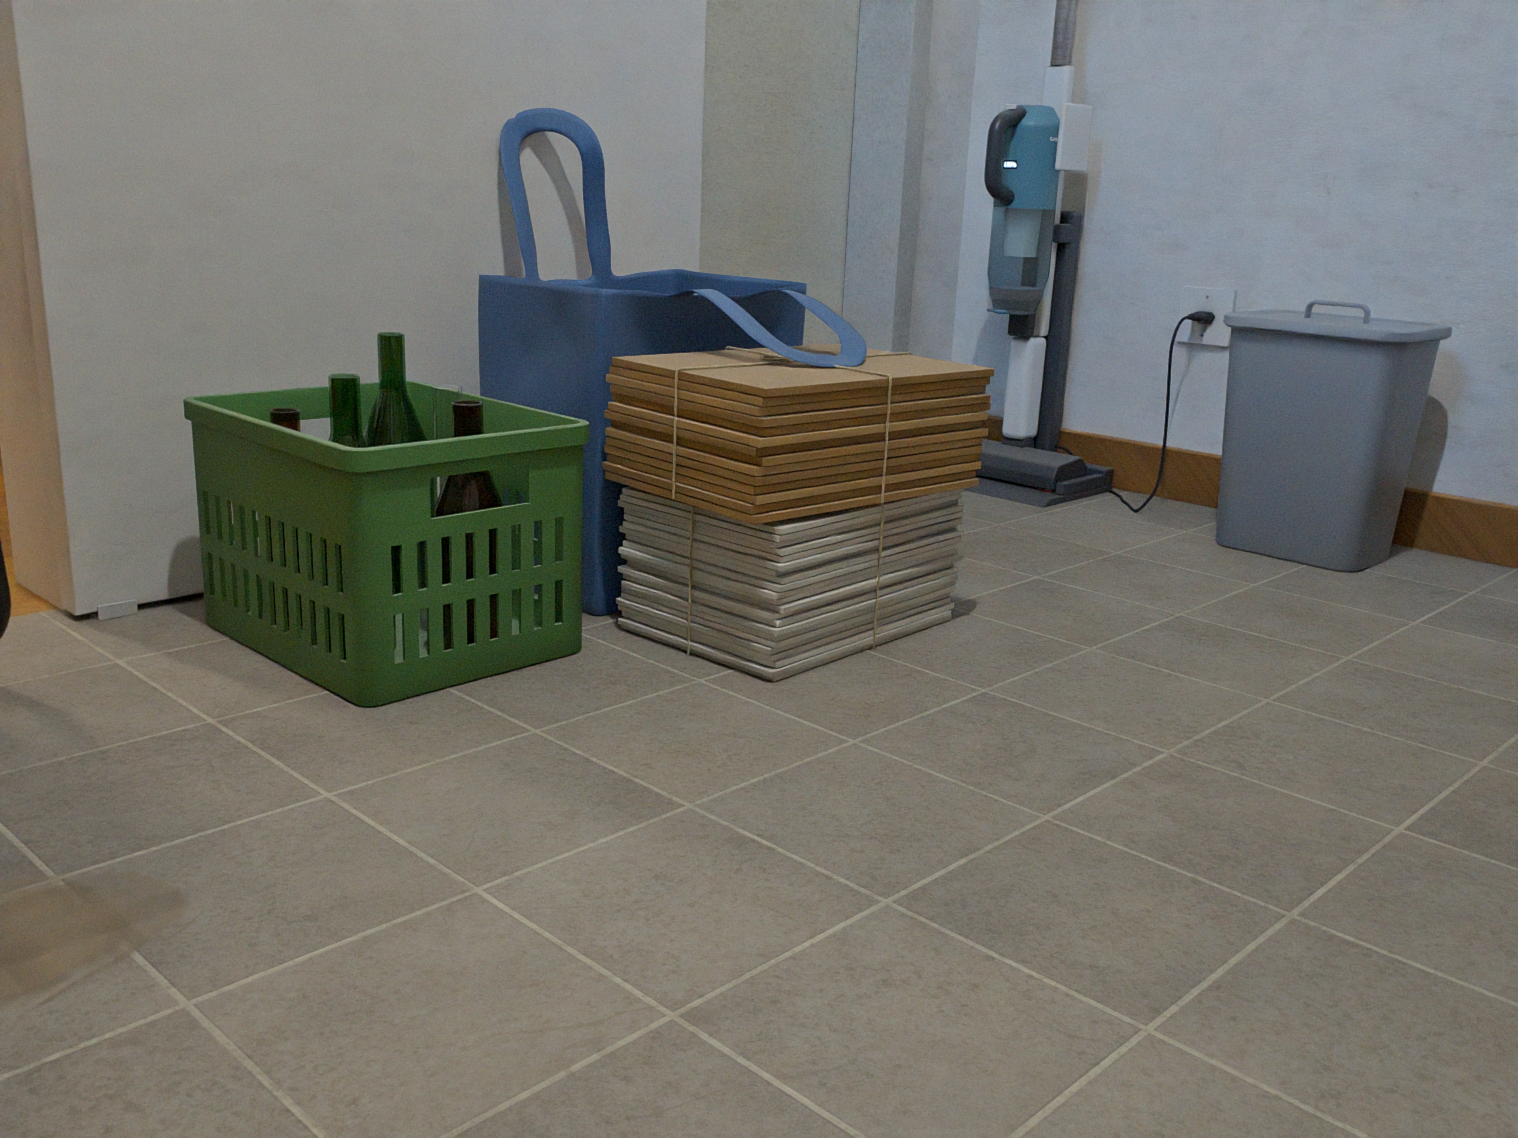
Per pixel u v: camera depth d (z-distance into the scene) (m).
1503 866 1.047
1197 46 2.125
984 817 1.088
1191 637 1.559
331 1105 0.724
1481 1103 0.769
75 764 1.112
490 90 1.656
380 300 1.612
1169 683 1.408
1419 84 1.918
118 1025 0.783
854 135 2.369
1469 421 1.946
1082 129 2.169
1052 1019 0.826
